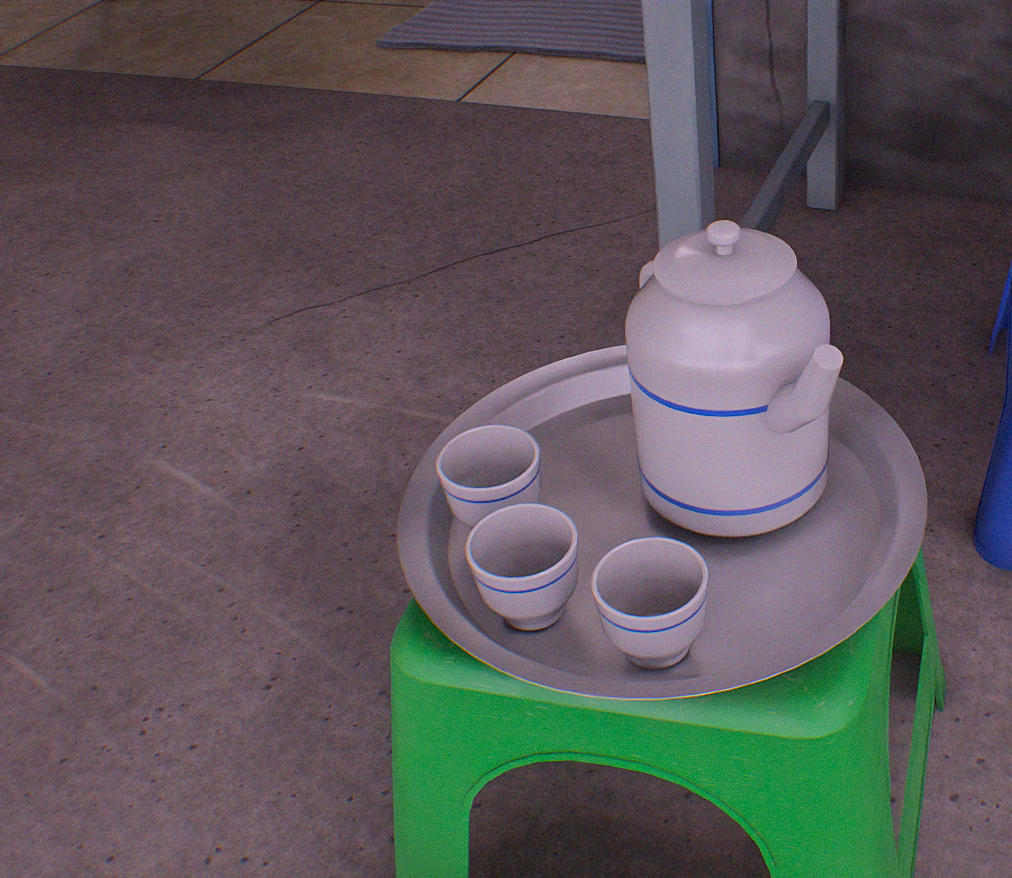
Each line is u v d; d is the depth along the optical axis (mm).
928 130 1592
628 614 650
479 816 866
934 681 898
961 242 1526
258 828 852
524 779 893
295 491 1158
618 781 892
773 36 1578
